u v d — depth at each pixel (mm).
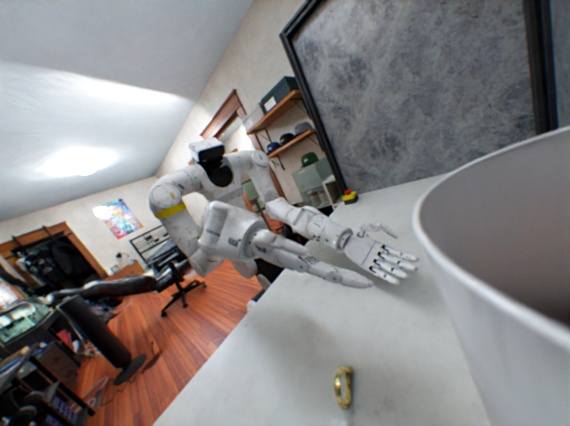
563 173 158
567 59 520
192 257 599
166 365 1603
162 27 1466
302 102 1772
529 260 186
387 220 732
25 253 3956
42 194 3196
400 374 288
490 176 171
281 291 620
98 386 1757
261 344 459
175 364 1565
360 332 376
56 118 1820
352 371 307
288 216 689
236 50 1928
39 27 1122
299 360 380
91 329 1594
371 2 767
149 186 5210
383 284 459
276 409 320
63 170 2781
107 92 1811
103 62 1511
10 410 942
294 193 2395
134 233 4827
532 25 569
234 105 2273
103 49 1415
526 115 676
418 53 758
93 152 2699
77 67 1452
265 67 1827
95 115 2025
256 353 442
